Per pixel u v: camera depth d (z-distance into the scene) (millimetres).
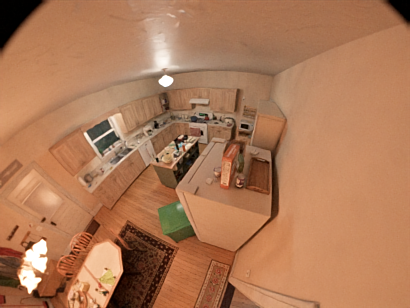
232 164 716
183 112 4326
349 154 232
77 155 1555
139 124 2966
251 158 1100
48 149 1036
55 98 470
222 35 367
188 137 3179
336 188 281
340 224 232
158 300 1502
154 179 3365
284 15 132
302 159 574
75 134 1375
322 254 263
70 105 1152
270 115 996
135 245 2118
